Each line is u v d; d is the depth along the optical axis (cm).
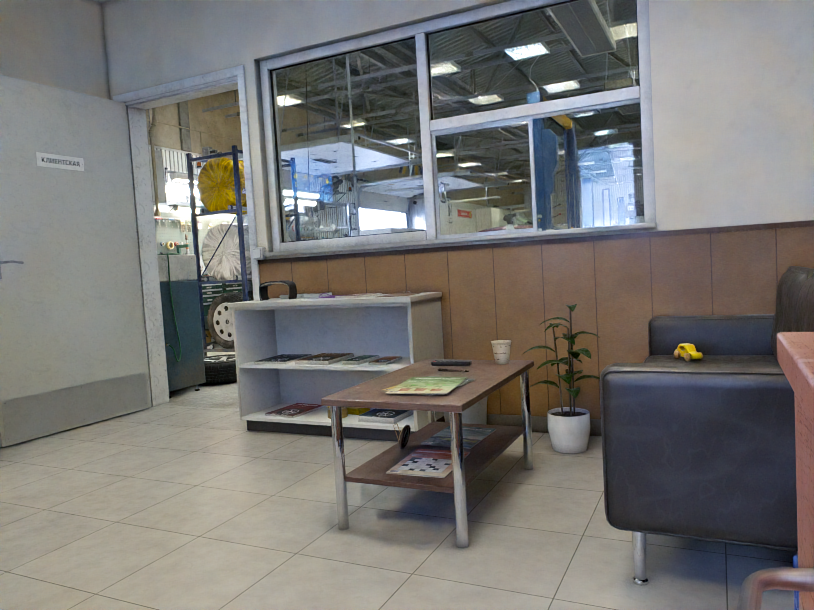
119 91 428.3
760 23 265.9
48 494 268.9
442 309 338.8
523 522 211.8
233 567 191.3
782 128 265.5
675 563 177.9
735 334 264.3
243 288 634.7
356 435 329.0
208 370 515.5
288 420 342.2
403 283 347.6
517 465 270.9
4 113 356.2
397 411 333.2
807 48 259.5
